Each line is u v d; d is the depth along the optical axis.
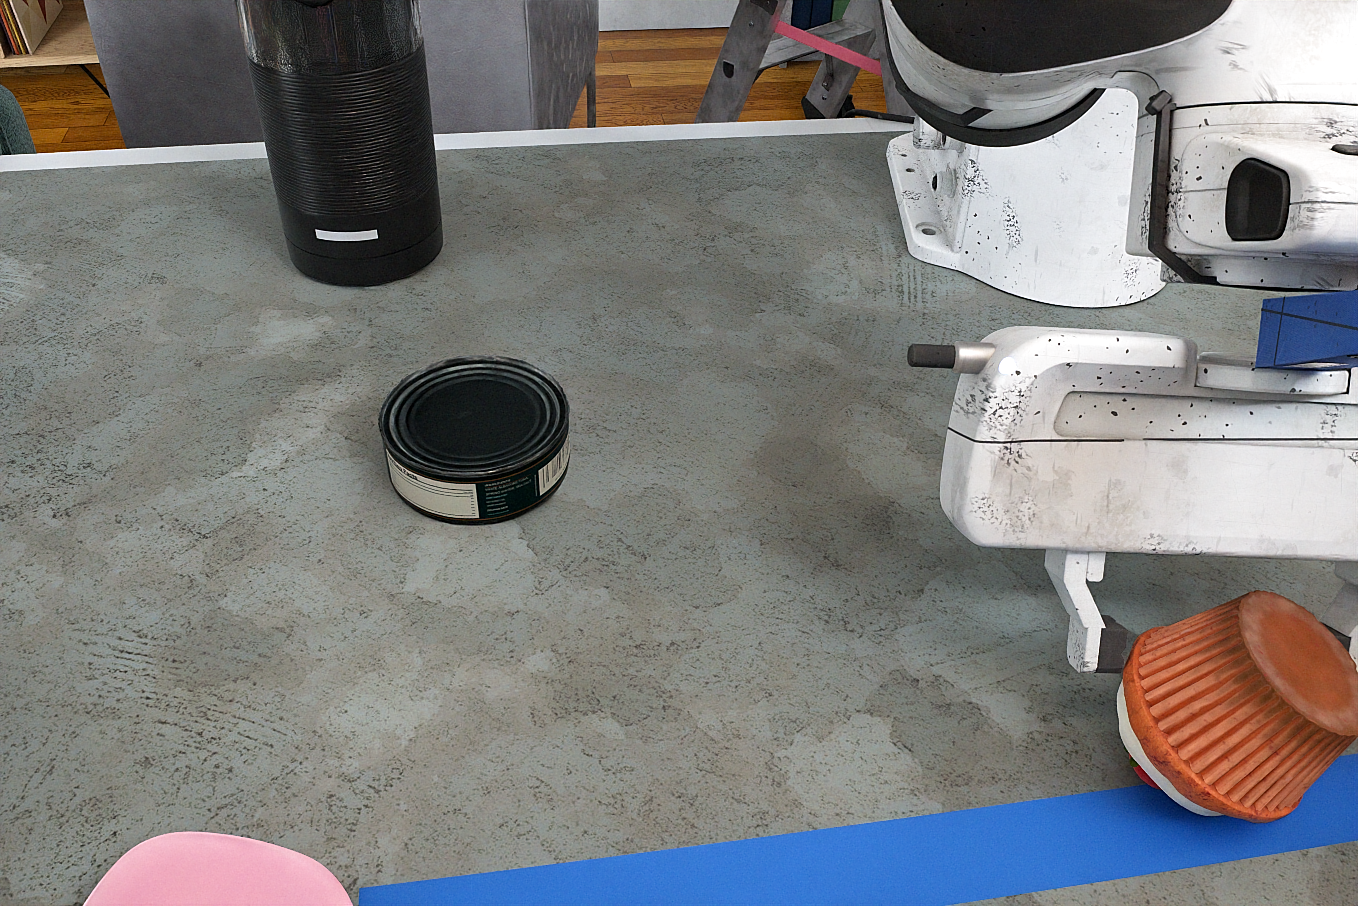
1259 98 0.345
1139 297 0.666
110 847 0.386
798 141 0.812
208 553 0.491
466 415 0.522
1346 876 0.393
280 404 0.569
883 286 0.671
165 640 0.454
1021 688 0.452
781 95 2.969
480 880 0.382
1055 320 0.651
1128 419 0.382
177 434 0.549
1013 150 0.635
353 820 0.398
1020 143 0.488
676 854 0.392
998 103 0.400
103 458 0.534
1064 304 0.659
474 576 0.487
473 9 1.682
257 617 0.465
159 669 0.443
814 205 0.742
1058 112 0.450
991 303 0.662
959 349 0.388
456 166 0.765
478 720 0.431
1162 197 0.368
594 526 0.512
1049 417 0.379
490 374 0.545
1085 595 0.397
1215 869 0.394
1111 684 0.455
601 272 0.671
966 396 0.399
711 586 0.487
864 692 0.448
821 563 0.500
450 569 0.489
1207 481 0.383
